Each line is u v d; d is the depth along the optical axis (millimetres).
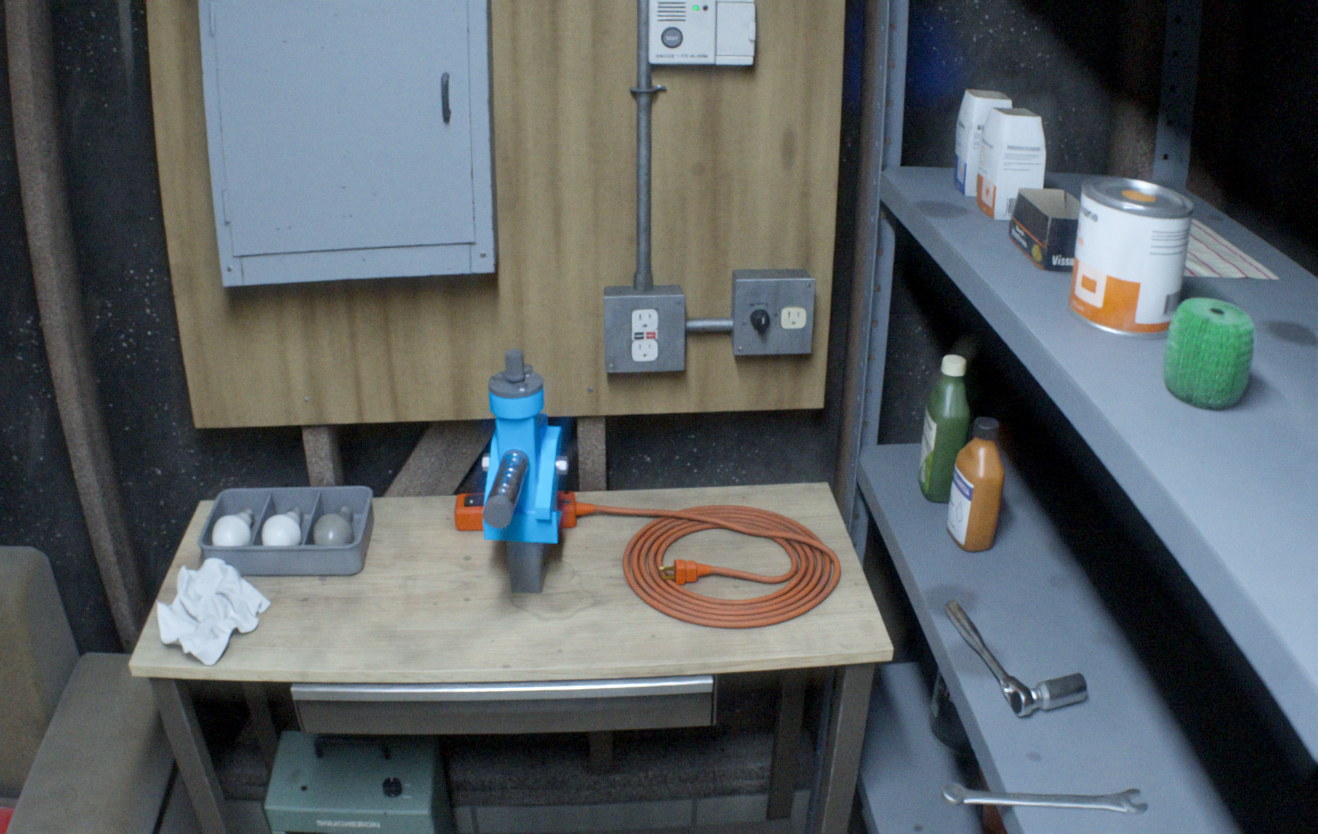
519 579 1440
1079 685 1094
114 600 1721
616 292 1517
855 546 1689
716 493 1675
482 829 2007
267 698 1748
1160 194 951
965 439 1428
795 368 1620
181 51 1334
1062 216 1175
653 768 1980
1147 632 1209
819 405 1649
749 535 1575
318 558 1452
